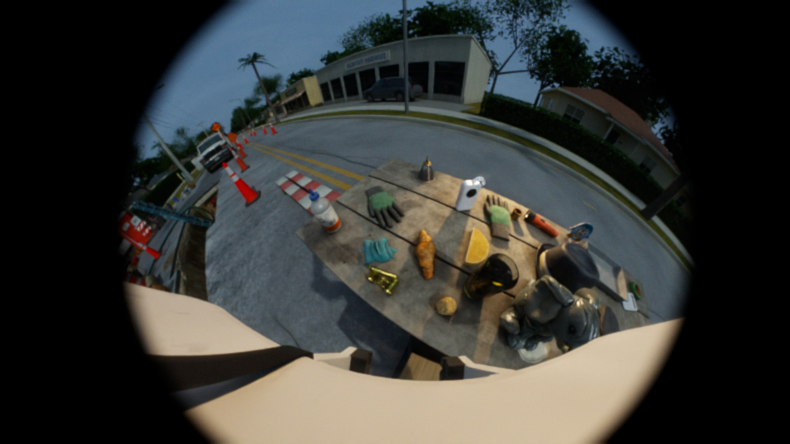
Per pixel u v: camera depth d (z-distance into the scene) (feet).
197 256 6.087
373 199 1.825
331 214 1.436
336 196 5.232
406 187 2.100
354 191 2.087
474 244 1.380
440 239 1.541
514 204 1.879
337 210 1.847
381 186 2.136
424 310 1.109
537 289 0.760
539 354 0.752
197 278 4.519
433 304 1.137
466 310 1.088
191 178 15.192
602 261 1.157
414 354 1.249
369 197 1.894
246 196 5.943
